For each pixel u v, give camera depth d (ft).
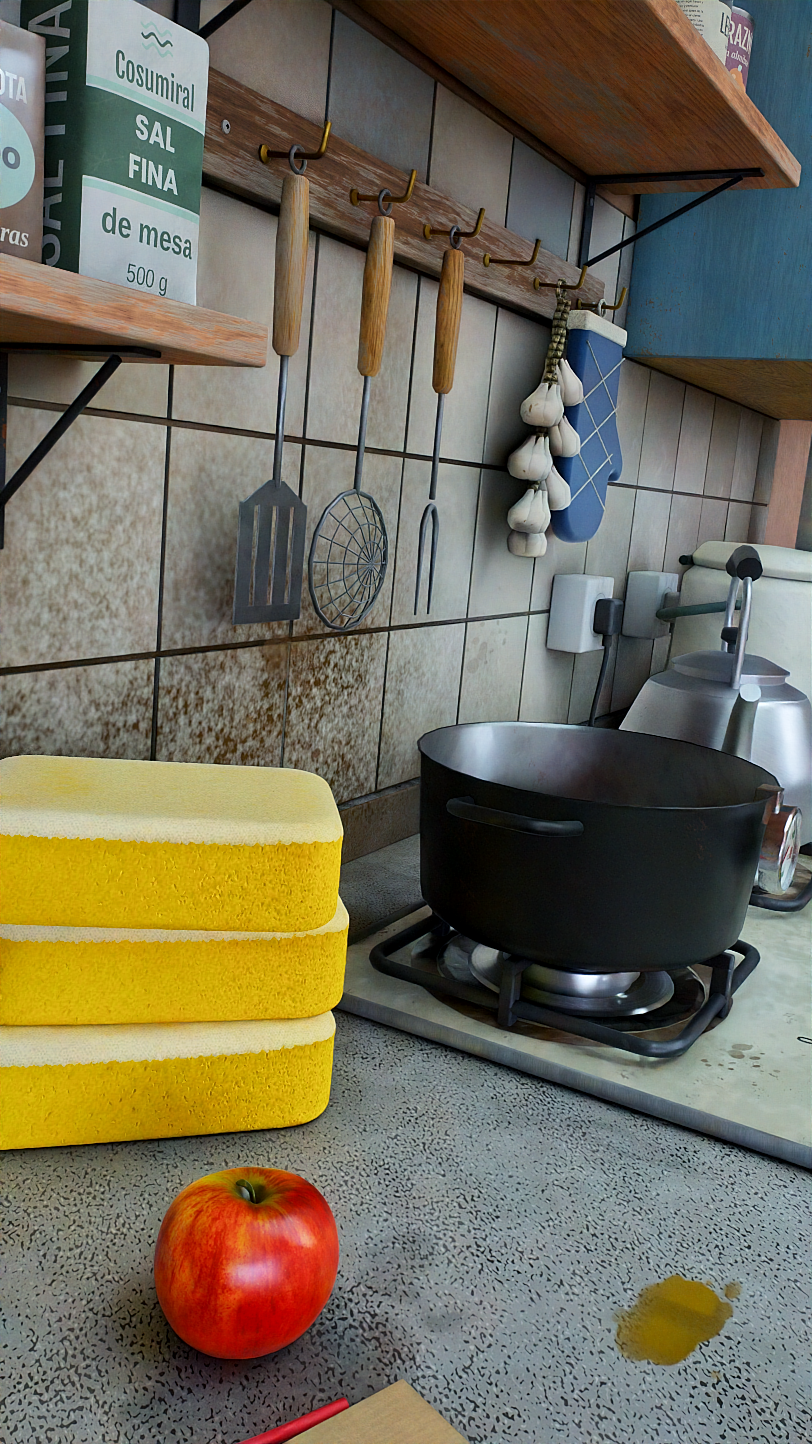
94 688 2.429
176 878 1.813
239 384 2.664
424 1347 1.498
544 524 3.712
